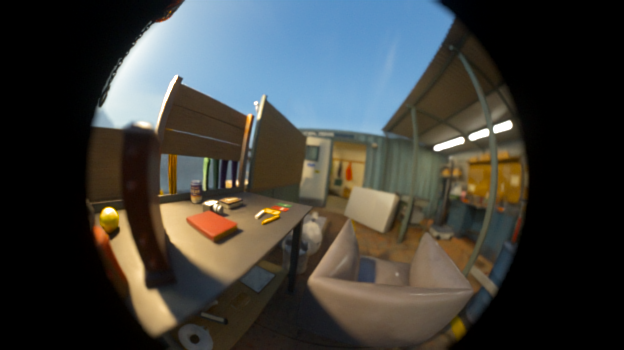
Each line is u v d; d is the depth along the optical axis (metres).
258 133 1.116
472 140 0.983
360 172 5.662
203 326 0.157
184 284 0.099
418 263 0.429
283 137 1.620
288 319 0.517
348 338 0.208
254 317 0.355
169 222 0.247
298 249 0.764
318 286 0.292
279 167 1.649
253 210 0.583
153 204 0.107
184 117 0.453
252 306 0.428
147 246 0.068
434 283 0.218
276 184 1.633
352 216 2.757
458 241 1.139
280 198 1.812
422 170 2.905
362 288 0.262
